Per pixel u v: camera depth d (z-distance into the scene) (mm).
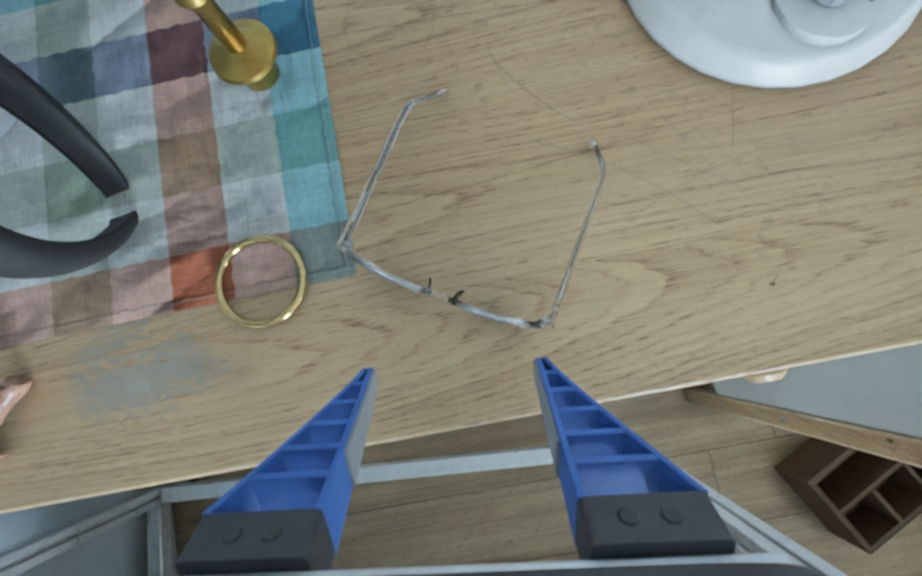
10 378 310
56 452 311
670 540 93
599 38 322
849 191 296
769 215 297
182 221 325
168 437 307
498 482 1171
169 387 310
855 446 629
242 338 312
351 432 134
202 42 343
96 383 315
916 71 303
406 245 312
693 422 1157
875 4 279
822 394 681
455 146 319
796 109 305
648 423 1164
